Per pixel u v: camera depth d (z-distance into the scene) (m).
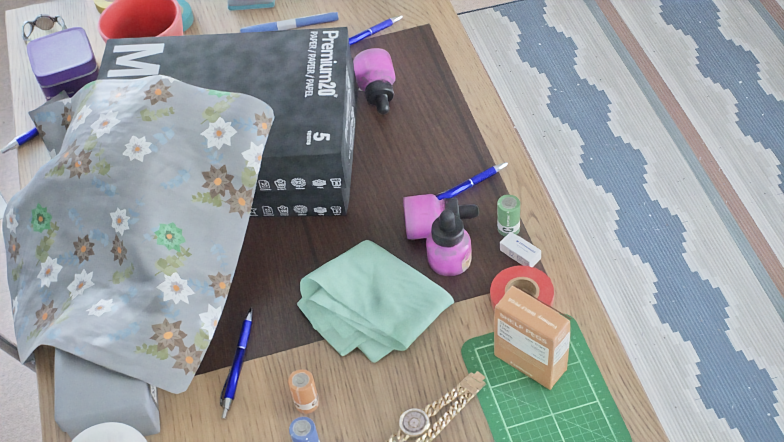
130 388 1.099
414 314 1.192
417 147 1.368
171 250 1.184
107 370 1.115
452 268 1.228
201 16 1.557
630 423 1.112
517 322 1.084
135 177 1.195
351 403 1.149
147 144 1.208
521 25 2.595
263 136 1.222
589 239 2.185
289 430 1.080
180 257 1.187
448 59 1.465
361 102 1.425
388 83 1.394
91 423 1.096
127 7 1.455
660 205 2.227
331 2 1.556
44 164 1.397
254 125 1.218
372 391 1.156
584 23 2.583
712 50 2.496
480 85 1.430
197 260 1.197
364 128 1.395
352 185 1.337
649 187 2.258
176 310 1.145
